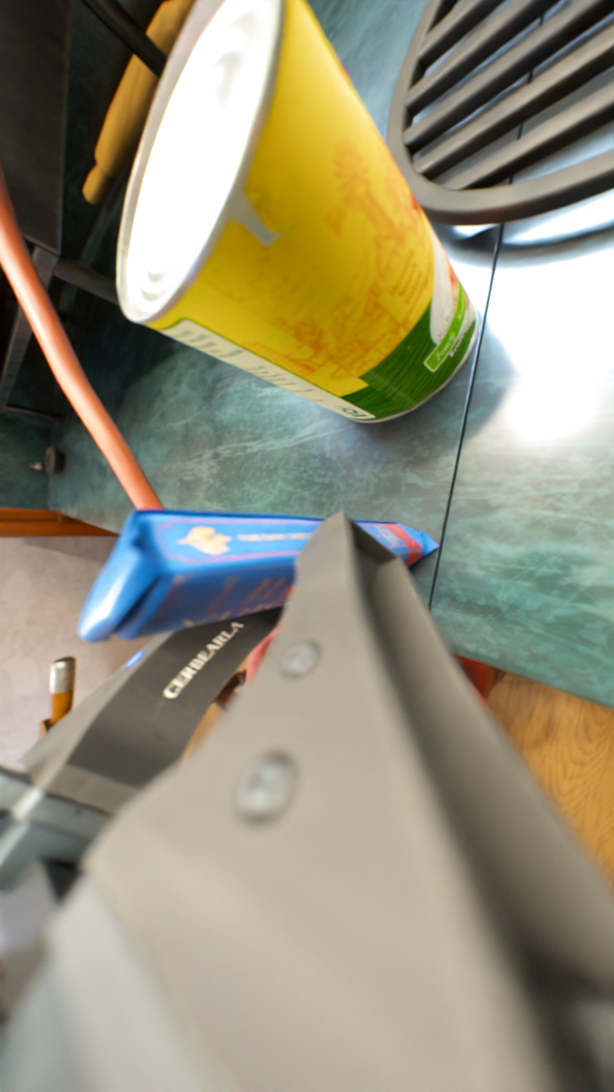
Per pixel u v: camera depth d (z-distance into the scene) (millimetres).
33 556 1713
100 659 2048
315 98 55
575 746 718
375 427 152
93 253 534
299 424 188
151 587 54
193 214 70
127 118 347
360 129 63
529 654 109
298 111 54
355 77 165
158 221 83
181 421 294
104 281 270
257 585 71
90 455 520
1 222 161
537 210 98
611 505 95
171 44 287
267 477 207
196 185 69
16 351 384
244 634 99
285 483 195
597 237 99
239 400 231
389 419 146
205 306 74
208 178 65
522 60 99
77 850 54
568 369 103
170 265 76
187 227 72
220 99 63
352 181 65
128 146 375
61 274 254
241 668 1596
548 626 105
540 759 761
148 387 352
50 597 1799
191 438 280
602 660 96
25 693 1795
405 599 68
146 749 72
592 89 100
